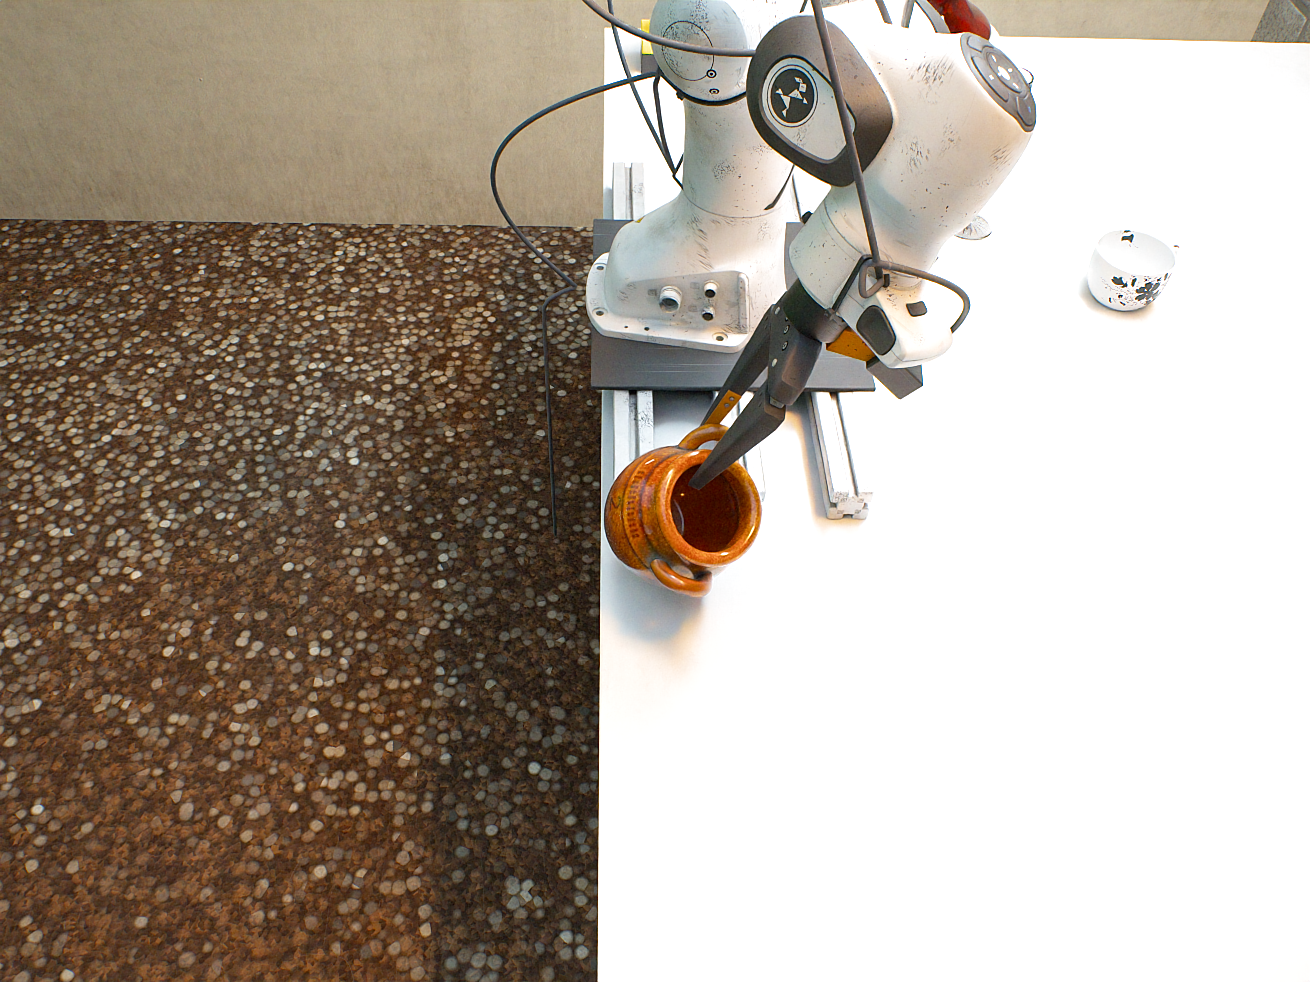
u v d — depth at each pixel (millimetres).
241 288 2362
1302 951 785
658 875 805
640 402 1087
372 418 2109
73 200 2469
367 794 1588
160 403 2115
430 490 1989
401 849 1534
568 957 1444
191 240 2471
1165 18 2224
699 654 937
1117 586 1003
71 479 1976
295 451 2043
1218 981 769
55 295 2323
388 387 2169
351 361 2217
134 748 1624
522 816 1574
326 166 2423
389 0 2151
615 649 937
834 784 860
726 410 904
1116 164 1500
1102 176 1478
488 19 2185
